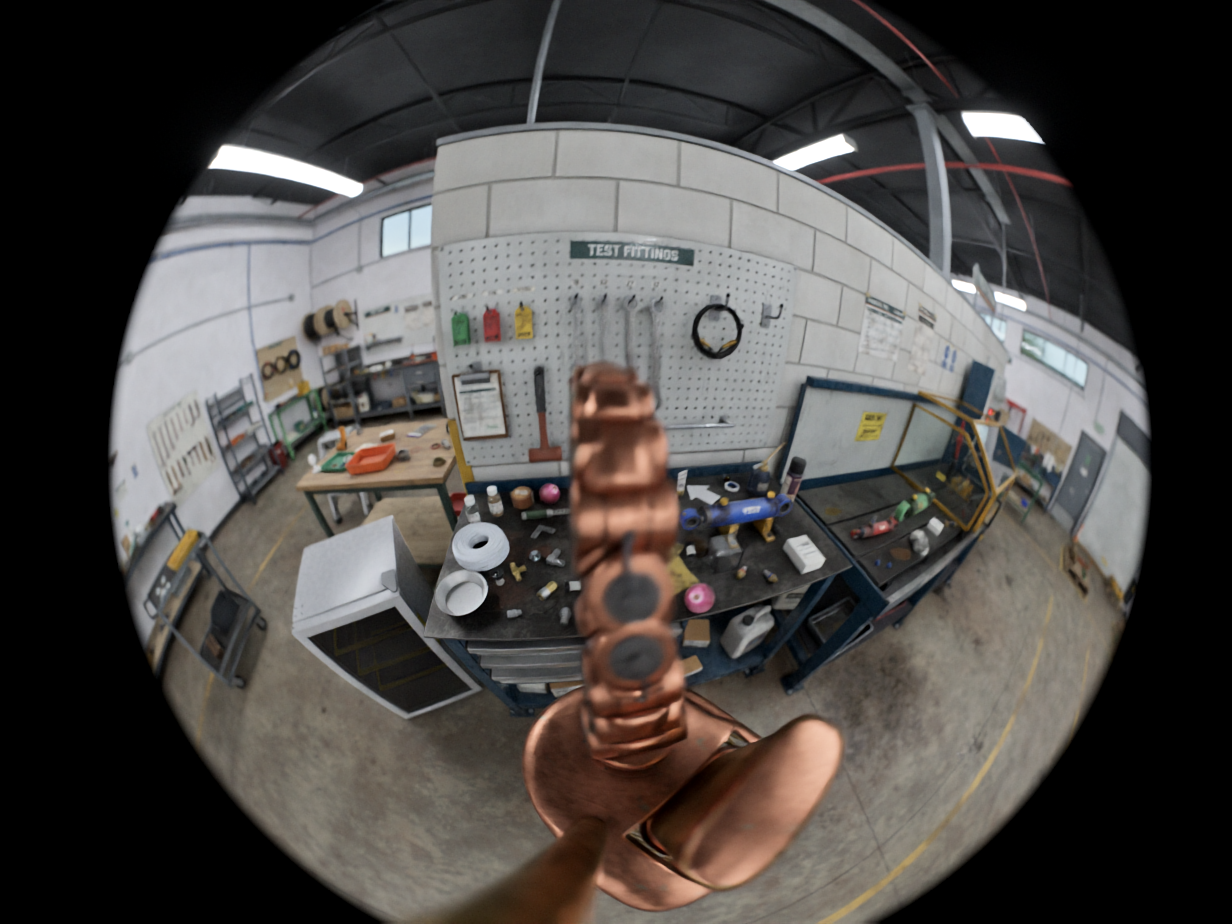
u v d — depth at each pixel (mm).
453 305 760
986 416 1205
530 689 985
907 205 2378
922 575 749
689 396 1085
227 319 1049
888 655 1168
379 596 662
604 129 558
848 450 1341
